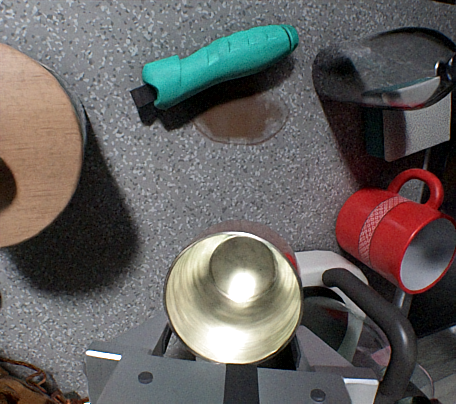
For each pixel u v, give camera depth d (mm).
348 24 288
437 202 287
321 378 138
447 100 310
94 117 250
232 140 291
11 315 279
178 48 252
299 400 125
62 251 276
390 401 206
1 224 163
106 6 226
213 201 305
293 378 137
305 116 306
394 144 305
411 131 307
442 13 316
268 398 125
